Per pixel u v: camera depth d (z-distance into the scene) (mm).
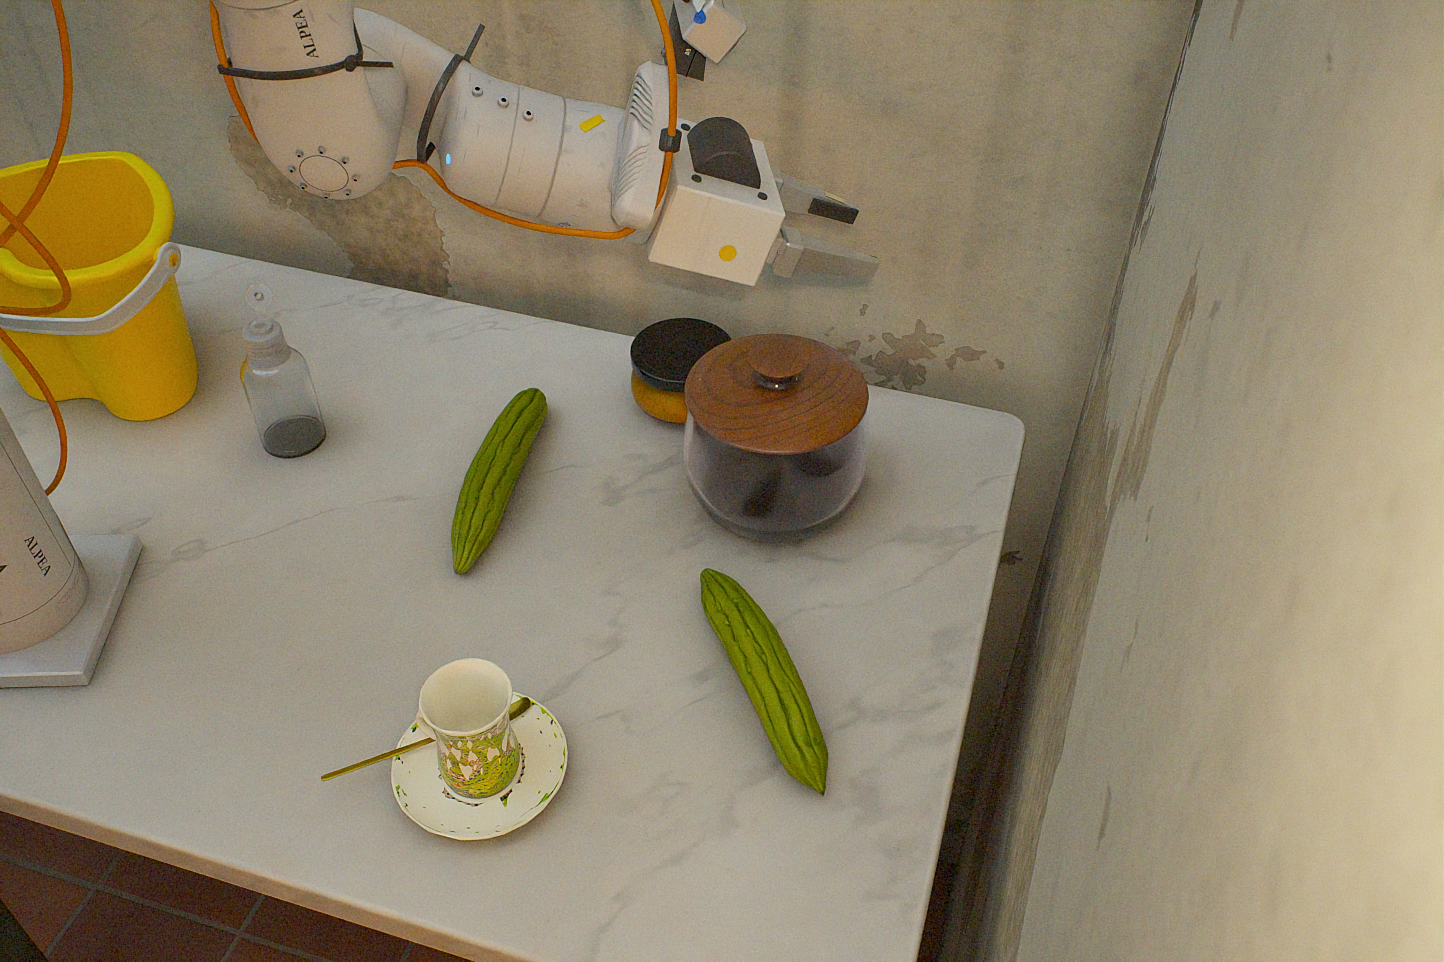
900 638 870
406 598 892
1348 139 269
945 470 990
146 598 890
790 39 913
